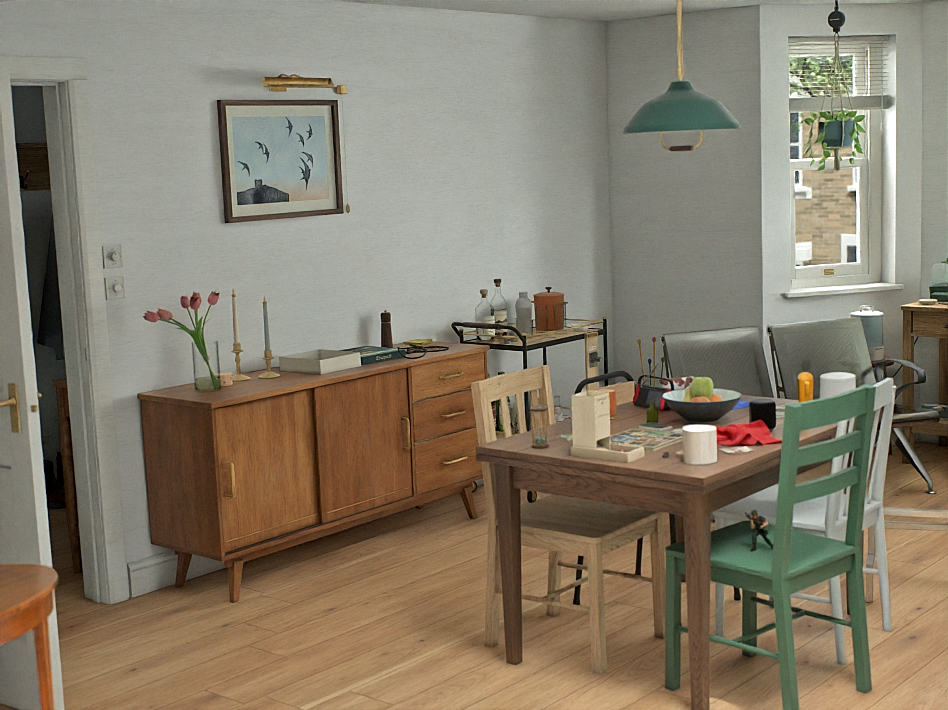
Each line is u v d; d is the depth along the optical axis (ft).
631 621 16.257
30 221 23.484
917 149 24.359
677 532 17.553
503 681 14.584
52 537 20.970
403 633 16.163
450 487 20.390
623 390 17.275
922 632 15.517
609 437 14.098
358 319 20.802
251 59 18.917
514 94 23.289
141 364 17.847
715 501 13.499
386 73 20.929
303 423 18.194
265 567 18.991
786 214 23.783
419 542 19.904
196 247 18.403
